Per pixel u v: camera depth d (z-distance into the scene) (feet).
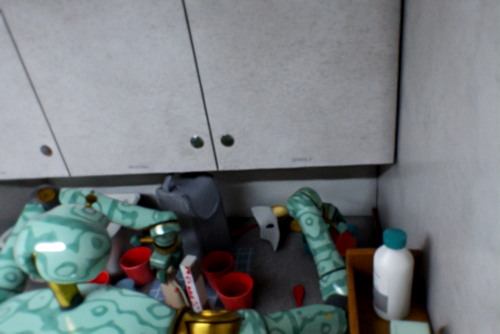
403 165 2.848
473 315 1.464
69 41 3.083
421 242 2.333
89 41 3.056
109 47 3.054
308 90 2.968
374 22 2.654
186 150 3.417
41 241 1.946
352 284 2.284
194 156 3.435
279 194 5.012
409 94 2.521
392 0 2.569
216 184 4.231
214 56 2.954
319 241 3.029
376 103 2.932
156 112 3.276
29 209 2.938
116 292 2.257
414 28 2.293
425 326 1.768
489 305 1.302
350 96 2.938
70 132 3.522
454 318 1.712
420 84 2.194
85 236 1.983
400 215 3.073
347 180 4.746
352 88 2.905
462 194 1.537
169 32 2.918
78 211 2.102
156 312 2.129
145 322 2.058
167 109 3.245
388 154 3.124
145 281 4.370
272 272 4.285
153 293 4.242
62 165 3.730
